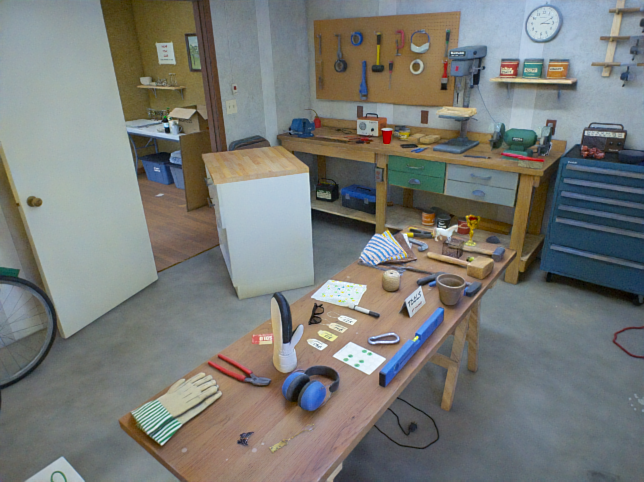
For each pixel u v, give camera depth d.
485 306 3.120
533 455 2.014
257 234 3.159
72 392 2.483
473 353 2.442
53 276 2.778
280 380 1.449
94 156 2.923
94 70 2.832
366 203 4.152
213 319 3.091
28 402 2.423
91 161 2.908
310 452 1.193
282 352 1.458
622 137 2.973
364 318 1.750
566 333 2.811
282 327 1.401
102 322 3.102
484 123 3.646
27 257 2.873
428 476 1.938
